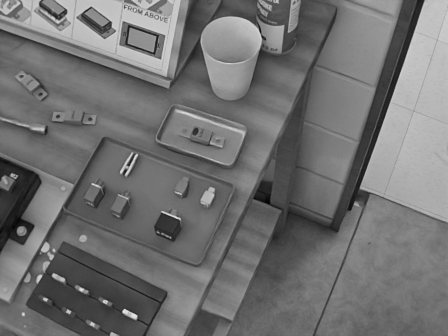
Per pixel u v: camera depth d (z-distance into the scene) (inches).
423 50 87.13
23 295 36.29
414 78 85.07
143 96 42.11
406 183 78.34
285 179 63.57
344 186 67.00
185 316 35.88
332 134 60.20
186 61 42.95
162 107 41.74
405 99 83.61
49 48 43.85
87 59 42.82
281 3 39.24
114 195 38.97
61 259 36.75
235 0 45.64
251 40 40.15
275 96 42.12
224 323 64.13
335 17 46.05
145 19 40.60
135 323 35.17
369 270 73.56
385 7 44.77
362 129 57.82
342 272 73.47
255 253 66.58
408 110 82.88
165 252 36.94
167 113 40.80
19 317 35.72
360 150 60.36
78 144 40.57
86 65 43.20
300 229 75.76
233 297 64.56
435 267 73.65
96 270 36.49
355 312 71.43
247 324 70.89
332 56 51.41
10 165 38.31
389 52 48.28
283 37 42.03
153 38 41.02
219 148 40.36
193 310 36.04
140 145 40.54
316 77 54.40
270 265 73.86
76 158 40.14
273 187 65.87
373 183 78.34
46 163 39.99
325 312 71.45
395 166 79.34
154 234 37.90
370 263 73.93
